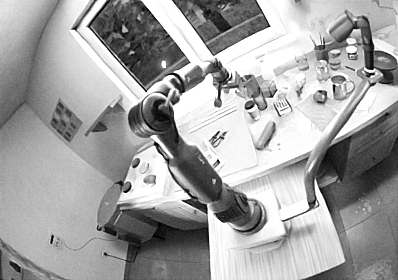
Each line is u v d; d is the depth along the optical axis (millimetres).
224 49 1031
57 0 471
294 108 764
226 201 336
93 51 929
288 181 649
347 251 641
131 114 249
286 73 976
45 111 1178
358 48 707
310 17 748
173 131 285
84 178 1663
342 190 983
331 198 1008
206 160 323
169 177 953
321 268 324
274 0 736
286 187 636
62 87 1026
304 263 377
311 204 368
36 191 935
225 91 629
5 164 600
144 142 1475
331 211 941
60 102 1110
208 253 1274
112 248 1499
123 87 1151
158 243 1638
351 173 849
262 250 471
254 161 689
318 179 1069
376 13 536
